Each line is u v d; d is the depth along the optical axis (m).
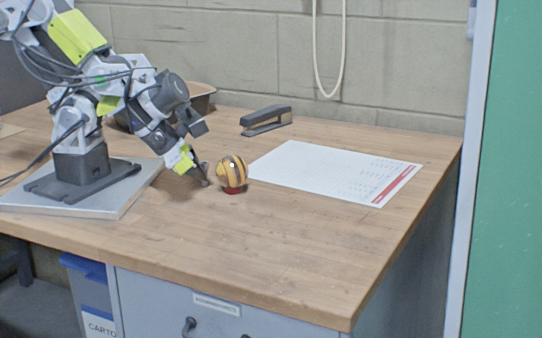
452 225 1.434
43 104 1.683
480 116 0.820
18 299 2.178
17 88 1.627
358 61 1.408
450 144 1.316
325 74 1.457
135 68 1.011
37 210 1.074
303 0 1.418
